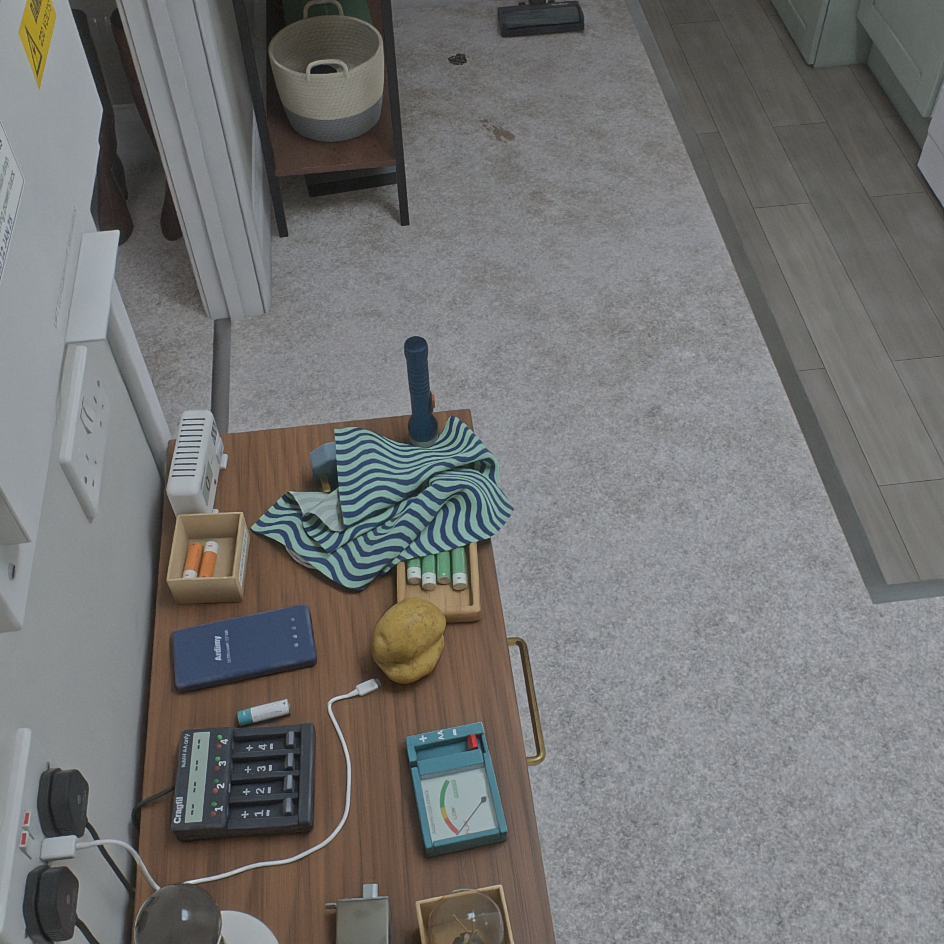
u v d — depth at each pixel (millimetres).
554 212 2779
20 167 591
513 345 2483
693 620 2021
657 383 2398
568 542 2138
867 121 2986
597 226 2740
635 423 2327
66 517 950
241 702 1076
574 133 2991
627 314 2537
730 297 2564
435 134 3005
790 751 1855
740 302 2553
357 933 908
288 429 1299
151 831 997
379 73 2589
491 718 1059
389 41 2373
